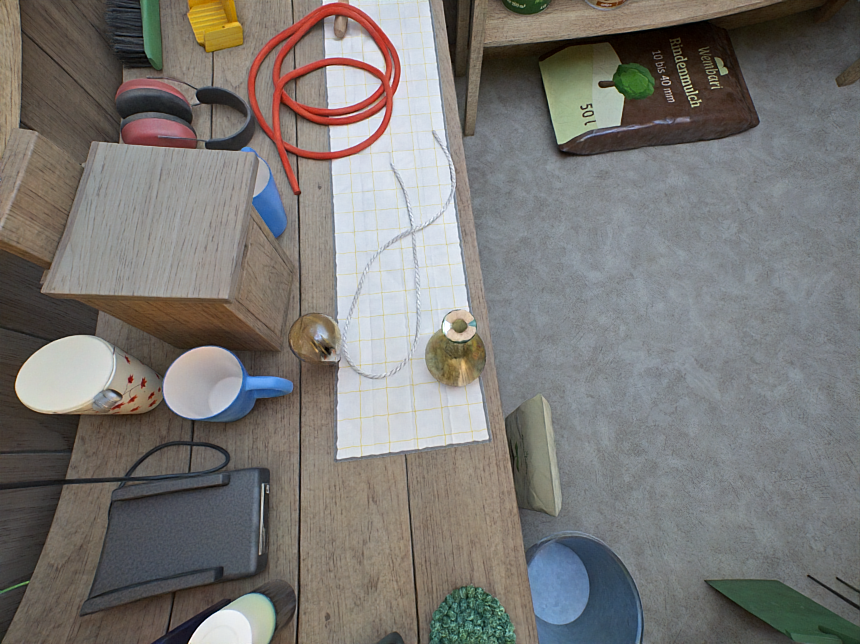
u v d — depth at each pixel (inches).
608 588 50.20
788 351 63.93
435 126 33.29
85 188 19.62
